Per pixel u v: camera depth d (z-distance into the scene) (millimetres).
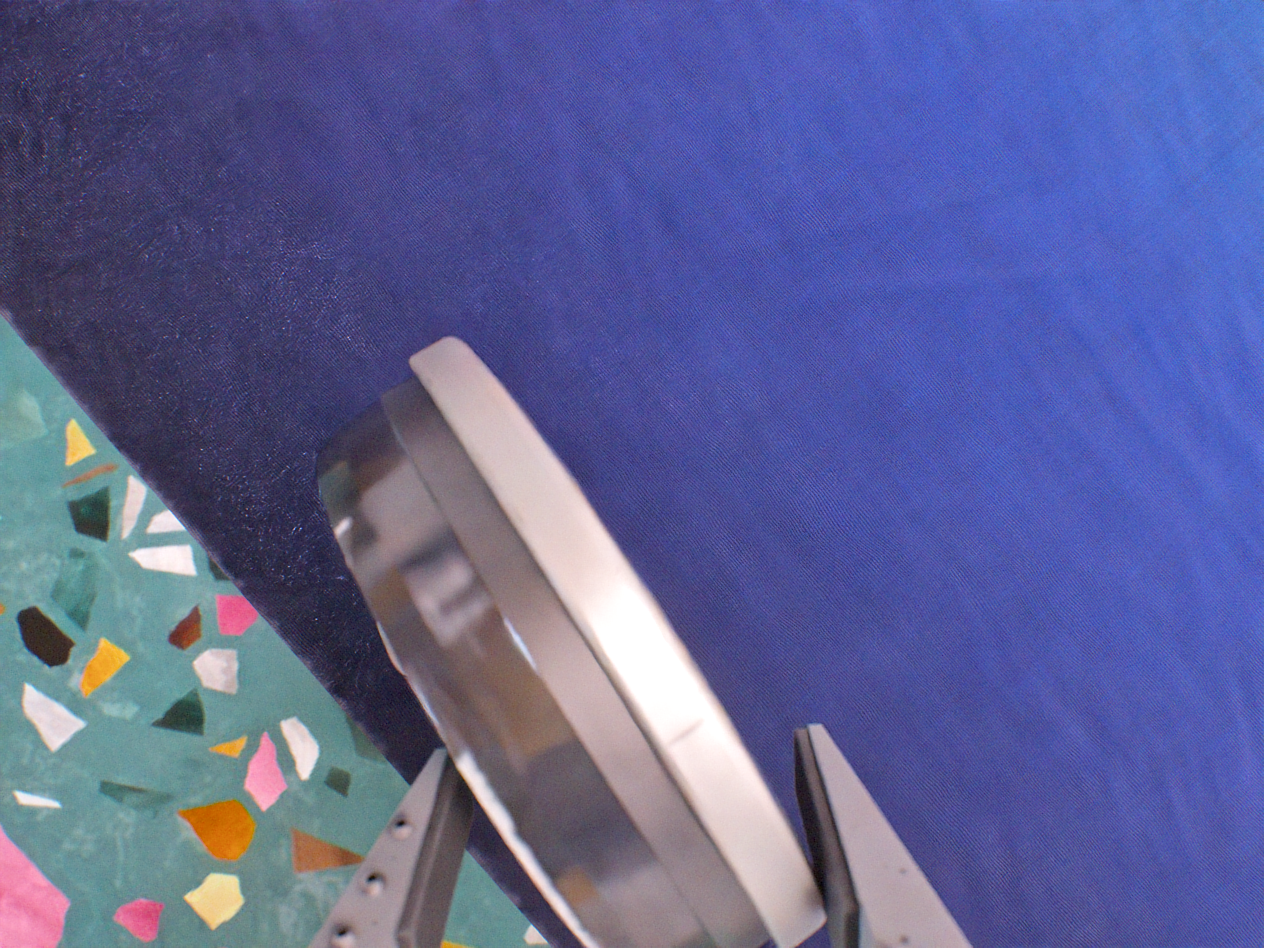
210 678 248
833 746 120
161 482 248
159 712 247
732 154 257
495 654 92
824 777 114
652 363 254
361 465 109
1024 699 257
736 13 258
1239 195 263
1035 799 256
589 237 255
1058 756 257
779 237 257
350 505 105
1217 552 260
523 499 95
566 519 94
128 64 250
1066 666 257
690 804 92
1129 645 258
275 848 248
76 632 247
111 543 248
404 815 113
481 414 103
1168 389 261
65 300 248
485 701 91
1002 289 260
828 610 255
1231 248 263
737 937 106
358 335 251
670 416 254
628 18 257
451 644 93
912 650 255
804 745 121
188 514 248
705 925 101
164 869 246
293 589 248
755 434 255
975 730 256
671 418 254
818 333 257
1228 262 263
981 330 259
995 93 261
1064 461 259
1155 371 261
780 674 254
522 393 253
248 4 252
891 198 259
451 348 118
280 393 250
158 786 247
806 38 259
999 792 255
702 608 253
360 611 249
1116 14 263
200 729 248
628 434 254
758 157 257
